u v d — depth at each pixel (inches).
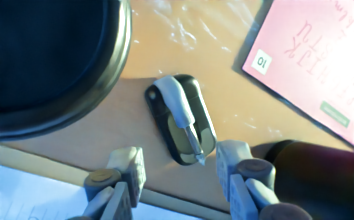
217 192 8.46
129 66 6.72
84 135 6.53
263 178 3.32
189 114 6.53
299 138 9.61
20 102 2.32
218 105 7.99
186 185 7.95
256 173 3.37
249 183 3.20
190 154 7.38
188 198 8.05
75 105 2.47
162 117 6.79
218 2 7.47
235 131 8.39
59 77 2.41
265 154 9.05
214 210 8.36
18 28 2.21
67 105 2.41
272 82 8.63
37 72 2.33
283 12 8.39
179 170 7.77
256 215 2.76
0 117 2.21
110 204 3.05
